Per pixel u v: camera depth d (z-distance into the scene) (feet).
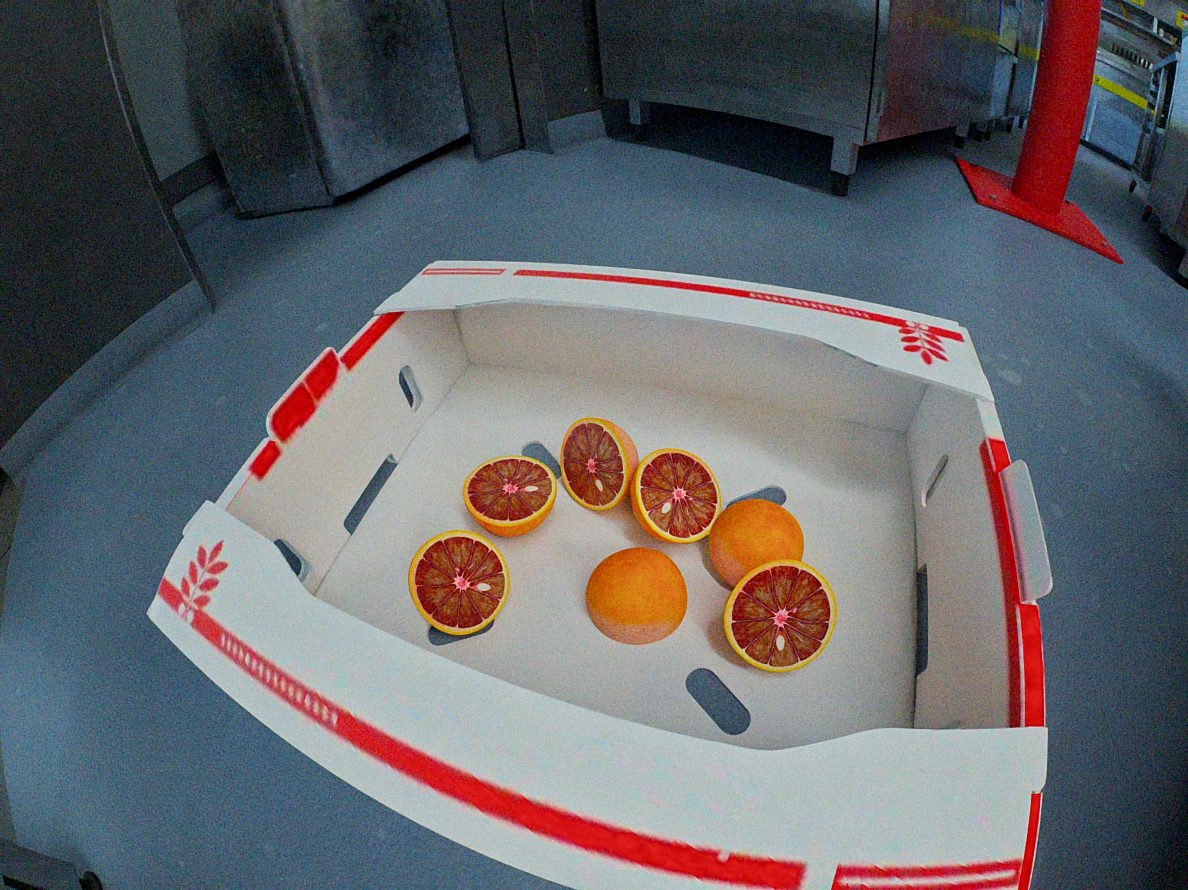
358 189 3.845
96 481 1.560
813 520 1.226
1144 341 1.708
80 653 0.959
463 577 1.059
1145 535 1.009
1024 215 2.703
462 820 0.479
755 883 0.407
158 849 0.593
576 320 1.488
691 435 1.455
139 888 0.474
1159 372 1.531
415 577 0.997
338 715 0.564
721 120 4.362
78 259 1.571
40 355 1.573
